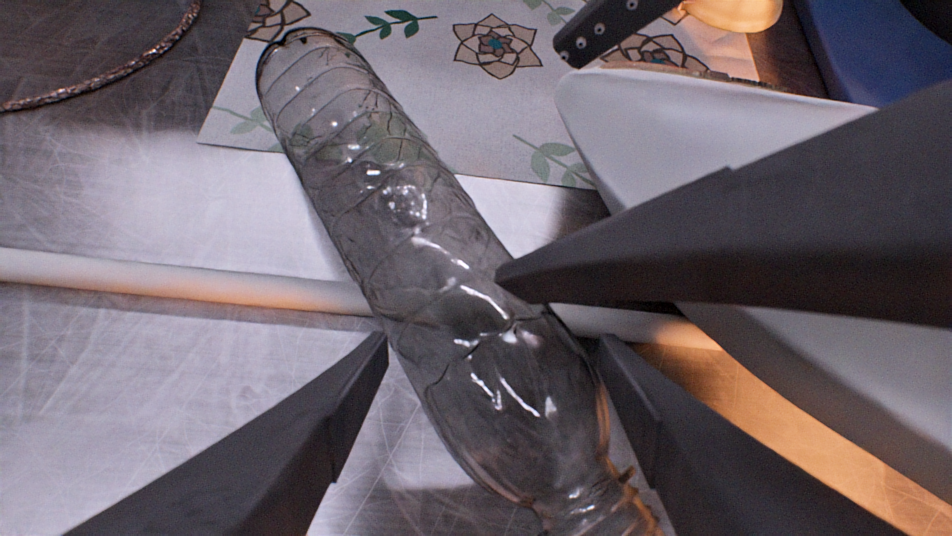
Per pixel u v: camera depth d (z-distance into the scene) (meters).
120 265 0.183
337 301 0.186
